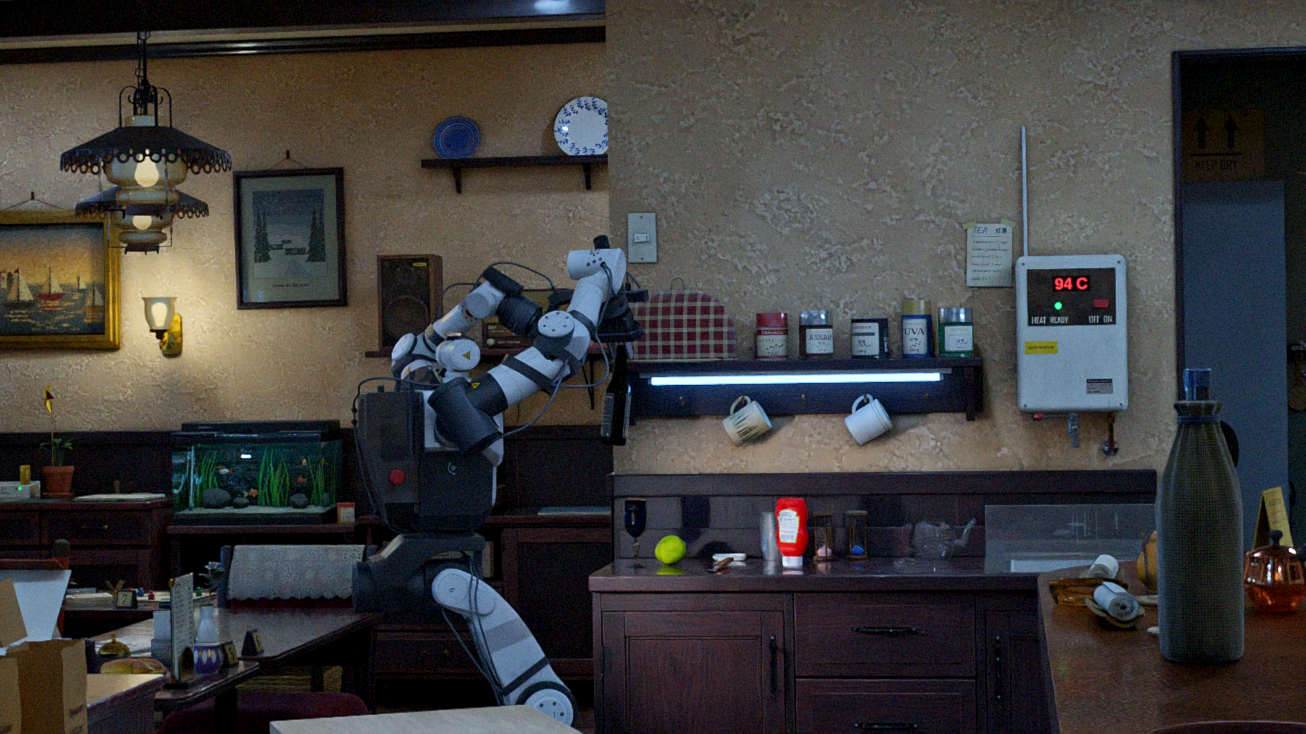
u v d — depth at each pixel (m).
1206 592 2.452
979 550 5.549
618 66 5.695
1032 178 5.557
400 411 5.078
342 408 9.411
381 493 5.070
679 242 5.679
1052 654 2.552
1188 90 8.924
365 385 9.396
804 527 5.384
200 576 9.434
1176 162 5.497
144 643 5.889
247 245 9.445
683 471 5.684
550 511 8.899
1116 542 5.505
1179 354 5.501
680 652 5.248
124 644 5.564
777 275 5.646
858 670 5.184
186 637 5.209
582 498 9.269
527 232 9.295
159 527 9.166
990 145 5.570
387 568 5.106
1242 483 6.574
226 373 9.478
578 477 9.270
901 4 5.596
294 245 9.418
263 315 9.453
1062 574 3.409
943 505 5.588
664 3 5.677
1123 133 5.525
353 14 8.080
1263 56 5.492
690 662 5.245
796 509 5.376
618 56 5.695
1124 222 5.527
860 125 5.613
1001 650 5.136
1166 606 2.478
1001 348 5.572
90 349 9.559
